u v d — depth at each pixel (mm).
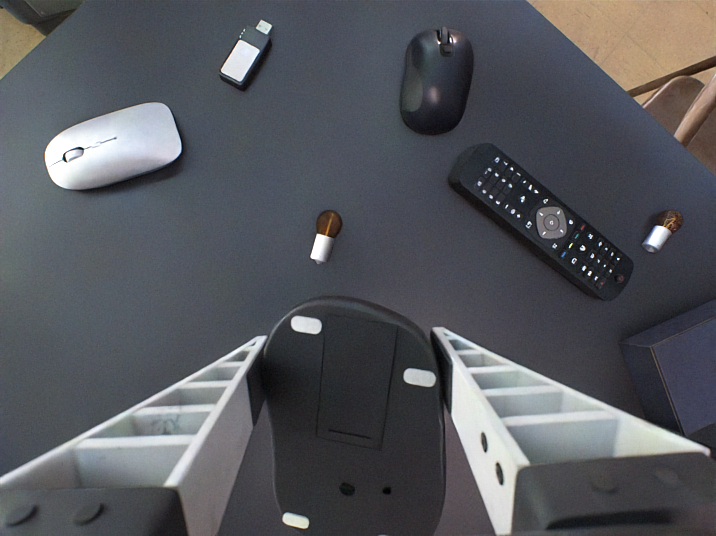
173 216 327
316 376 128
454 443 339
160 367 317
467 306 349
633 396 361
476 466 98
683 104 791
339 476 135
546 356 354
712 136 789
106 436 90
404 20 363
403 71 359
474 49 369
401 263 346
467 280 351
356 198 346
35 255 313
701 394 323
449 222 353
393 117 355
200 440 84
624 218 373
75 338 312
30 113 320
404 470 131
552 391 99
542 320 356
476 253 354
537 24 379
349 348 124
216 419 92
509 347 351
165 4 340
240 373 116
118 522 63
